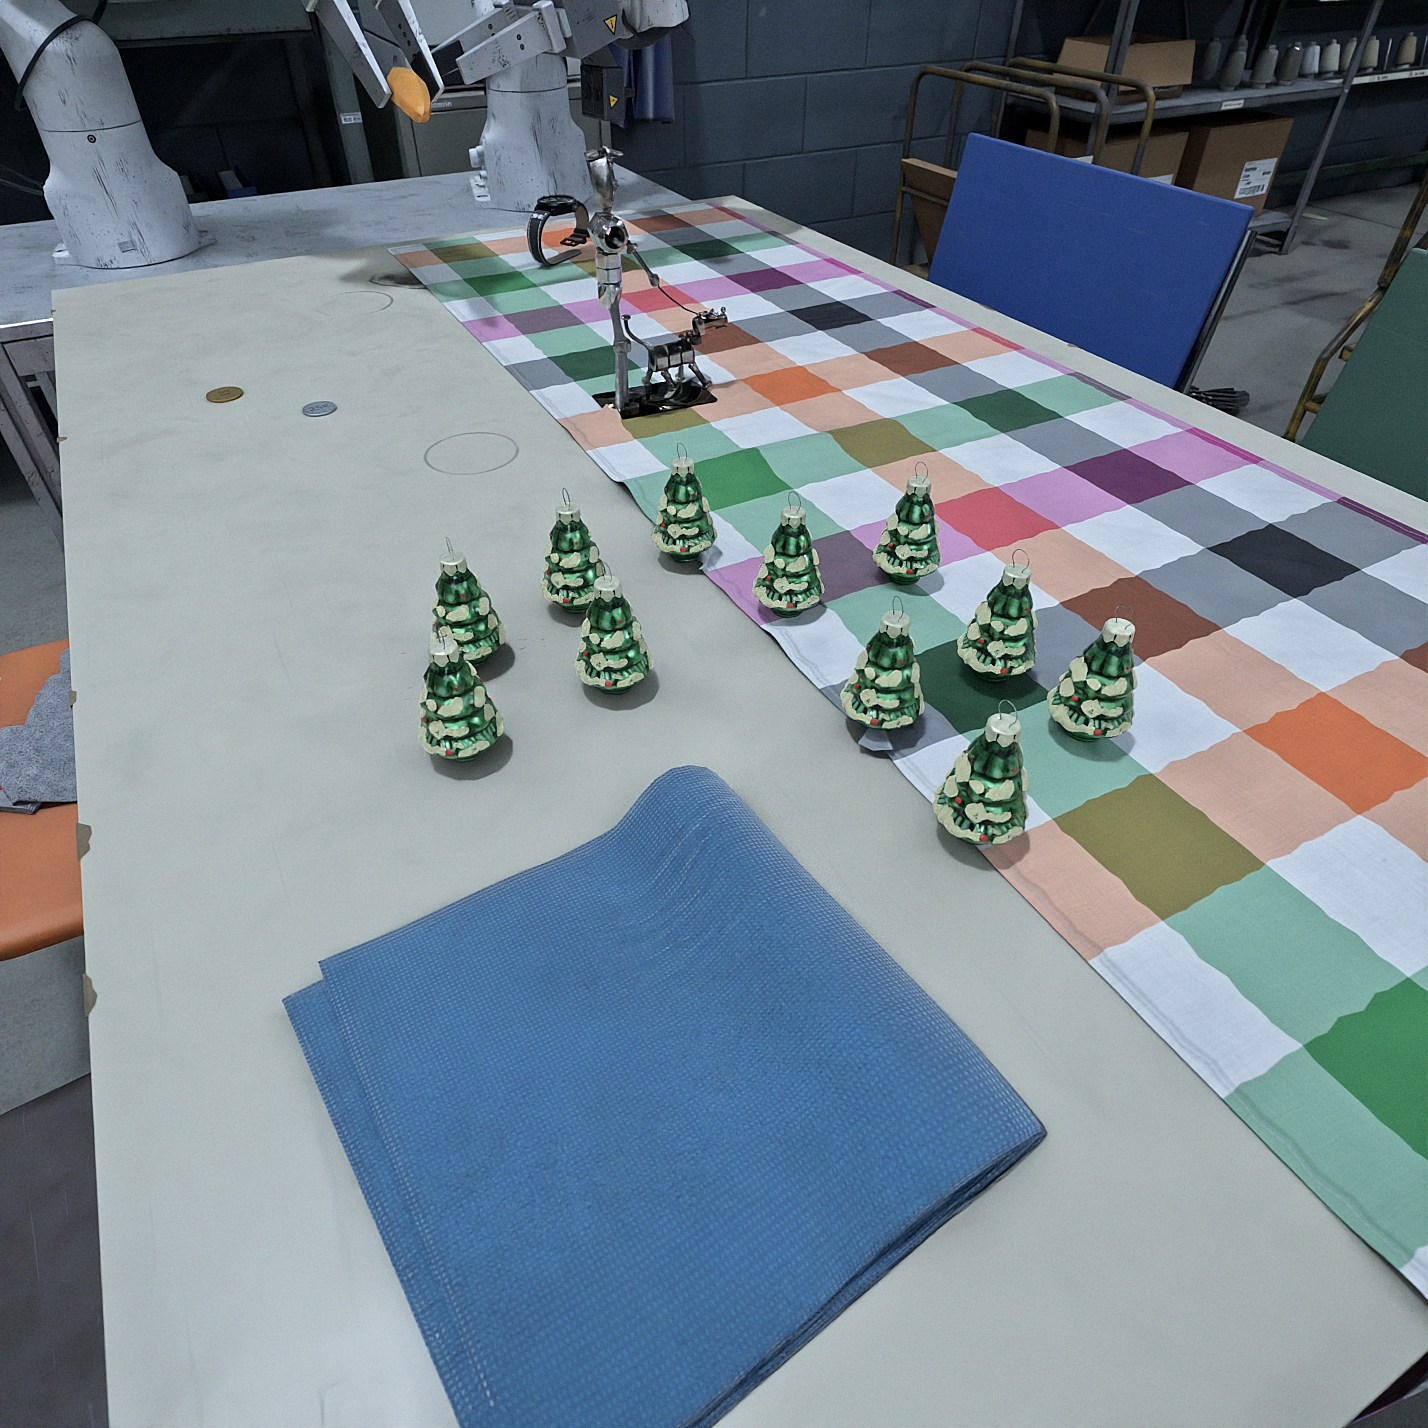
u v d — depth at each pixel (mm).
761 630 492
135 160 1101
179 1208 278
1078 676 404
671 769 376
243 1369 248
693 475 508
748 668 468
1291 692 451
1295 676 460
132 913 358
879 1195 272
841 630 486
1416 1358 249
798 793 404
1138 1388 244
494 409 699
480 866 375
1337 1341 252
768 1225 269
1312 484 606
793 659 470
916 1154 275
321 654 478
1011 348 783
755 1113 294
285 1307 259
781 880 345
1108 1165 287
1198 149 3101
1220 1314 257
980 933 350
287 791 406
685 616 501
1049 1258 267
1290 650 476
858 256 979
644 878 359
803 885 348
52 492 1110
